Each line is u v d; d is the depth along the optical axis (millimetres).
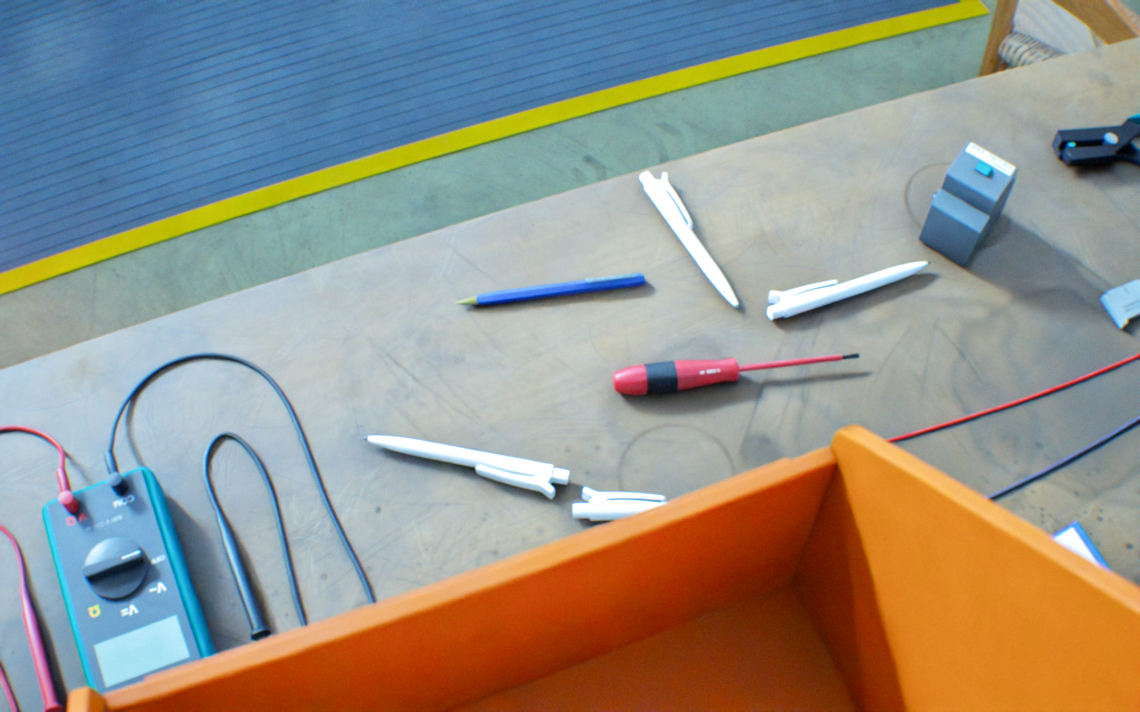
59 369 897
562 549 222
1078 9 1541
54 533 782
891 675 236
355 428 871
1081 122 1041
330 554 818
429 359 903
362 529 829
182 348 908
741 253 956
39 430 863
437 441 866
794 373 896
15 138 2243
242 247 2096
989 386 890
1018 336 914
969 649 199
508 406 881
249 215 2135
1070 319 923
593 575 230
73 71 2342
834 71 2334
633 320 921
